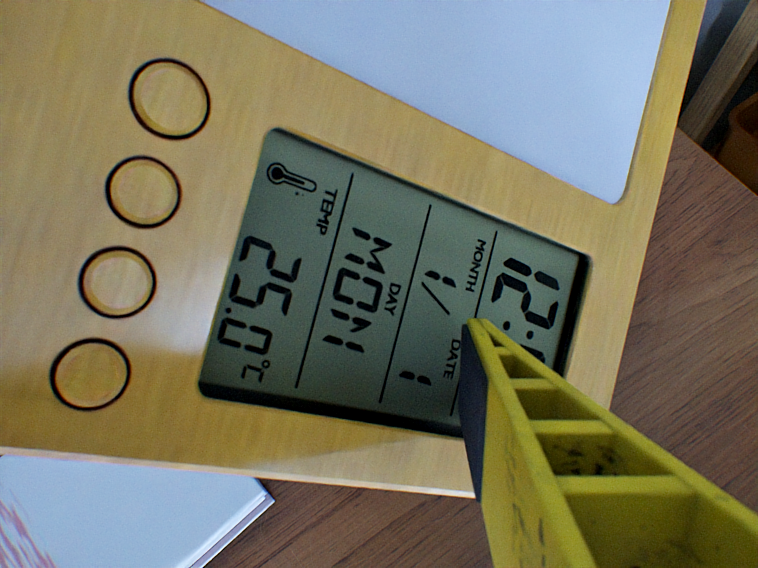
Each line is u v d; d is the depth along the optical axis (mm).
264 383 113
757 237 513
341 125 112
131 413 97
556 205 140
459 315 135
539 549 71
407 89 120
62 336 91
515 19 132
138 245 96
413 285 128
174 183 97
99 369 94
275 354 114
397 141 118
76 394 92
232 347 110
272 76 104
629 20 150
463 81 126
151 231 97
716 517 70
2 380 88
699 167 542
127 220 97
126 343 96
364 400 124
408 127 119
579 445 86
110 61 92
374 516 428
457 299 134
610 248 151
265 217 111
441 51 123
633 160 154
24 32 86
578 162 145
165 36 95
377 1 115
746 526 67
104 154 92
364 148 114
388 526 425
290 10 107
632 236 155
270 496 428
